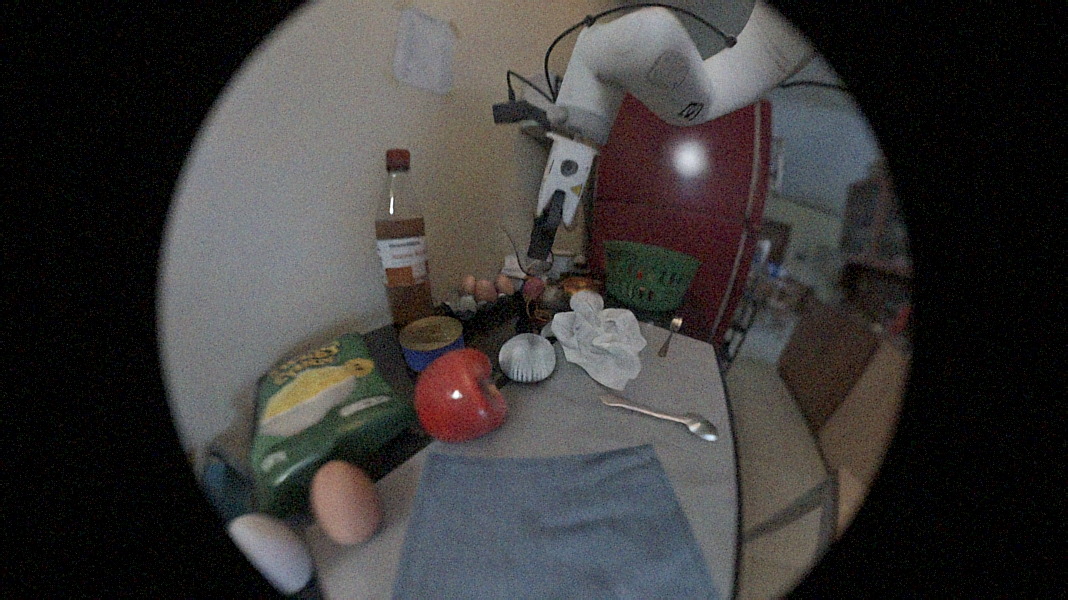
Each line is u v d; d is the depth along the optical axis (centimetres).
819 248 254.9
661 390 22.0
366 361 18.4
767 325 237.5
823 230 235.9
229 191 7.9
